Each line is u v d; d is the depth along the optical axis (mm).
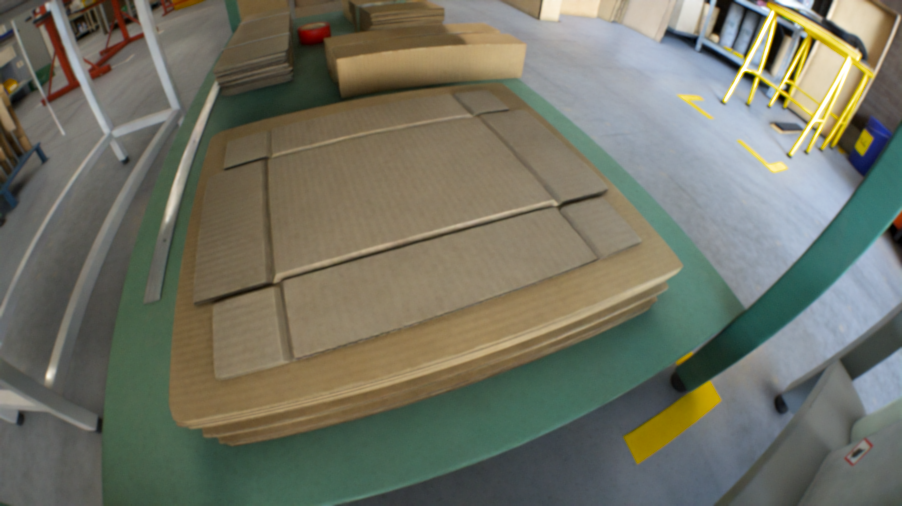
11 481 267
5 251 635
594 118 1038
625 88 1259
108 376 291
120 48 2377
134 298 362
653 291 332
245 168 395
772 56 1699
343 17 1231
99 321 523
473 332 268
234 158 411
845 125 1207
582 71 1339
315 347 251
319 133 443
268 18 1006
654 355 331
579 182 384
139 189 794
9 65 1850
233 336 252
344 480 257
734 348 349
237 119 651
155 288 371
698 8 1872
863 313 531
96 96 696
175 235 434
